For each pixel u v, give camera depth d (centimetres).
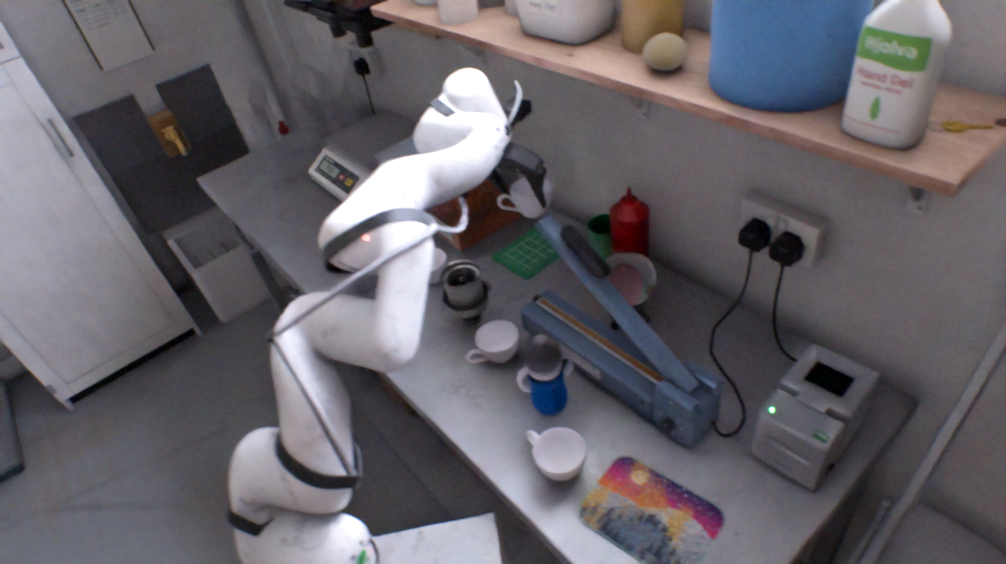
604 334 116.9
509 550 166.8
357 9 152.1
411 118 205.6
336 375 77.6
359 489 210.8
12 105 200.8
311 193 186.9
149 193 286.4
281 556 77.8
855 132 71.5
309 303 77.6
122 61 256.9
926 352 101.4
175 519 211.8
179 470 227.5
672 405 99.3
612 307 103.3
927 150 68.2
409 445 197.4
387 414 208.1
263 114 306.1
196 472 225.7
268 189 192.7
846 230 101.5
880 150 69.5
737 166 112.2
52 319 236.9
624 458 104.0
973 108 73.3
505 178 178.5
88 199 227.6
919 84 63.8
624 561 91.4
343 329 73.8
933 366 101.7
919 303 97.9
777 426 92.1
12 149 205.9
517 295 139.0
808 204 104.6
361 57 201.8
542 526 97.4
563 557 94.4
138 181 281.1
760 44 74.6
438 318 137.1
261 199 188.7
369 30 155.5
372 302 75.5
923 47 61.5
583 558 92.7
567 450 105.2
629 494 99.0
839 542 136.0
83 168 221.9
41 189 216.4
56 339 240.9
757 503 95.0
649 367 109.4
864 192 95.6
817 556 141.1
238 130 300.7
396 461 217.2
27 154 209.3
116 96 261.7
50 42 238.9
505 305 137.1
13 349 231.8
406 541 108.9
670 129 120.1
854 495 120.7
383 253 72.2
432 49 172.7
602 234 135.6
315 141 213.5
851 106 70.6
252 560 79.5
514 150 107.7
